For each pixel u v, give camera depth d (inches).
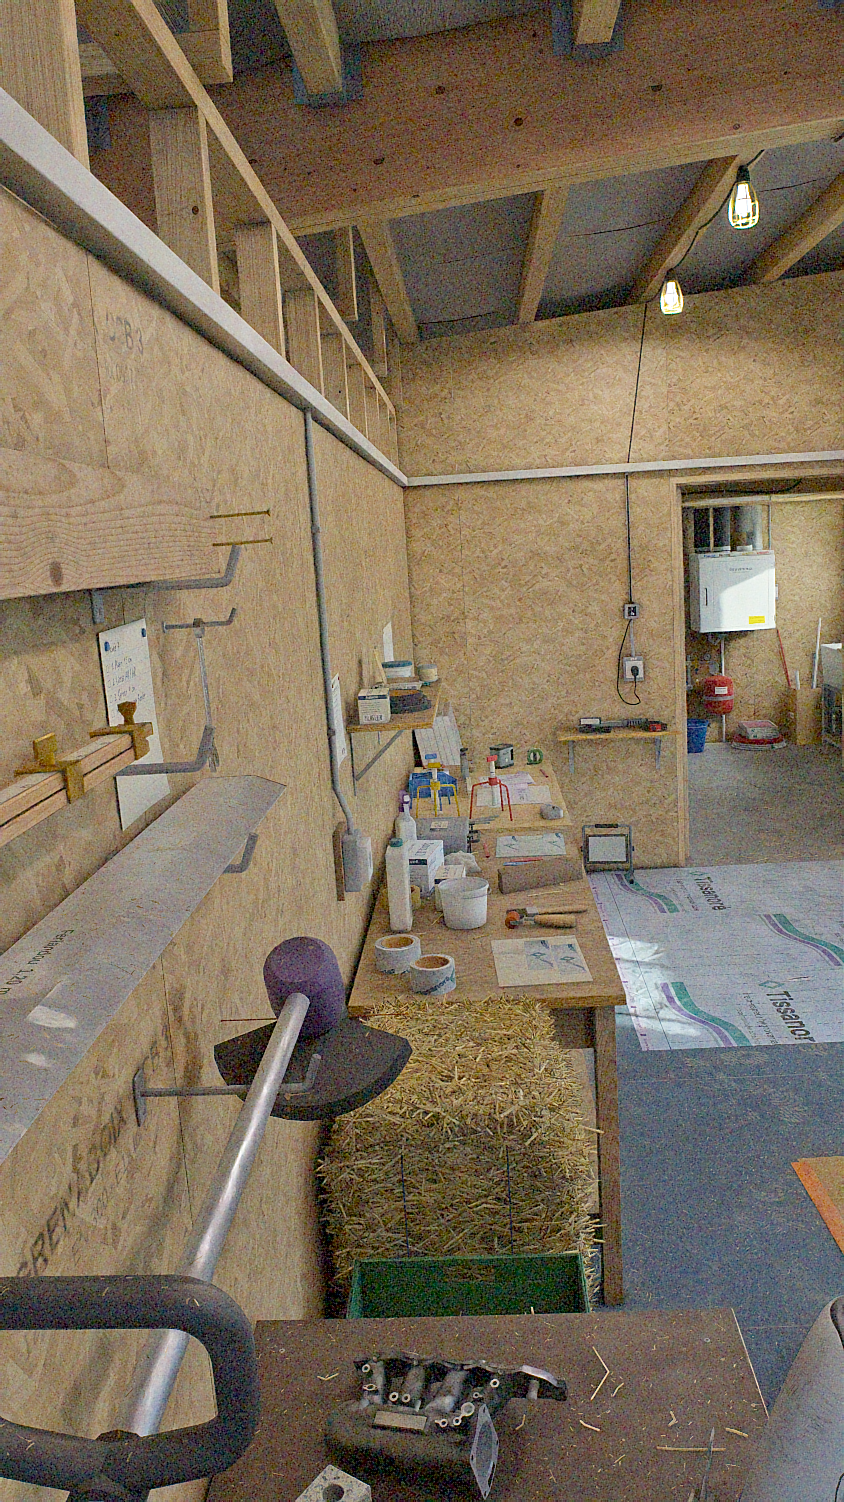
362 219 104.74
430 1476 45.96
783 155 148.32
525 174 99.70
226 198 79.27
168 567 41.74
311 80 93.54
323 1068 49.08
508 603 228.35
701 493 266.74
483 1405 46.27
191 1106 49.02
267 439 76.53
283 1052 42.16
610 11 88.93
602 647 229.06
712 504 336.40
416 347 220.15
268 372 74.14
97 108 100.20
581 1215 78.79
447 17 94.55
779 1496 13.47
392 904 114.53
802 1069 145.07
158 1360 25.88
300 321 109.44
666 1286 104.72
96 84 62.63
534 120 98.77
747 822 268.44
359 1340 55.68
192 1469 21.98
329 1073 48.91
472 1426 45.38
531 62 97.90
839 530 356.50
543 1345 54.49
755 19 96.37
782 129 98.21
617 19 96.85
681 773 232.82
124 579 36.40
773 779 311.83
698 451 221.18
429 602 229.07
